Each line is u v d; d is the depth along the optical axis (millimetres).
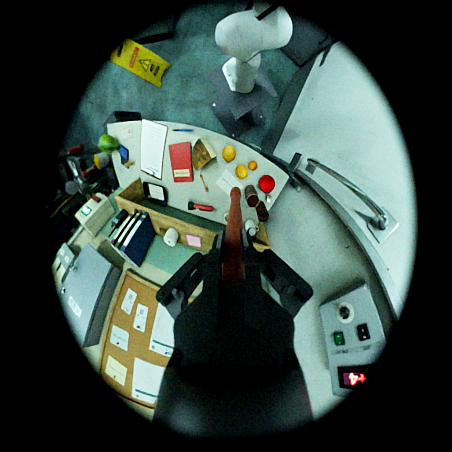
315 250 292
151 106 464
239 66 128
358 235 96
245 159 432
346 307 78
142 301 203
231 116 734
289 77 335
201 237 434
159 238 431
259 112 685
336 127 135
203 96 562
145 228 319
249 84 229
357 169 94
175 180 474
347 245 155
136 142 272
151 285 264
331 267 199
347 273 131
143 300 208
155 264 341
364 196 69
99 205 174
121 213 274
